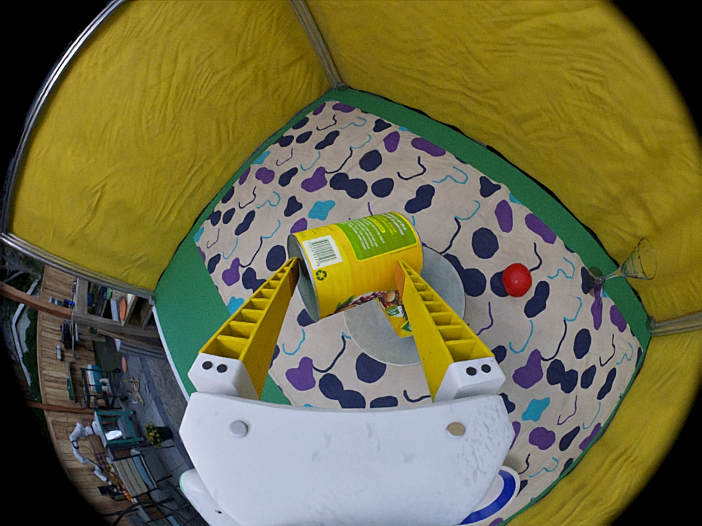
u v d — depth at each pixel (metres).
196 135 0.507
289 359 0.474
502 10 0.147
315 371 0.453
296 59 0.538
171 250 0.686
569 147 0.284
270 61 0.495
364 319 0.407
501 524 0.200
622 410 0.185
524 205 0.431
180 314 0.608
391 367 0.419
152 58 0.226
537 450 0.268
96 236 0.377
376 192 0.532
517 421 0.313
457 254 0.442
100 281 0.432
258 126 0.655
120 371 1.825
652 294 0.211
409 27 0.315
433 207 0.486
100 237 0.394
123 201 0.421
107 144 0.280
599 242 0.926
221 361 0.074
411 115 0.580
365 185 0.545
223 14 0.265
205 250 0.641
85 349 2.125
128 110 0.274
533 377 0.332
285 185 0.615
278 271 0.155
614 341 0.274
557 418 0.279
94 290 2.938
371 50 0.461
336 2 0.321
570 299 0.348
